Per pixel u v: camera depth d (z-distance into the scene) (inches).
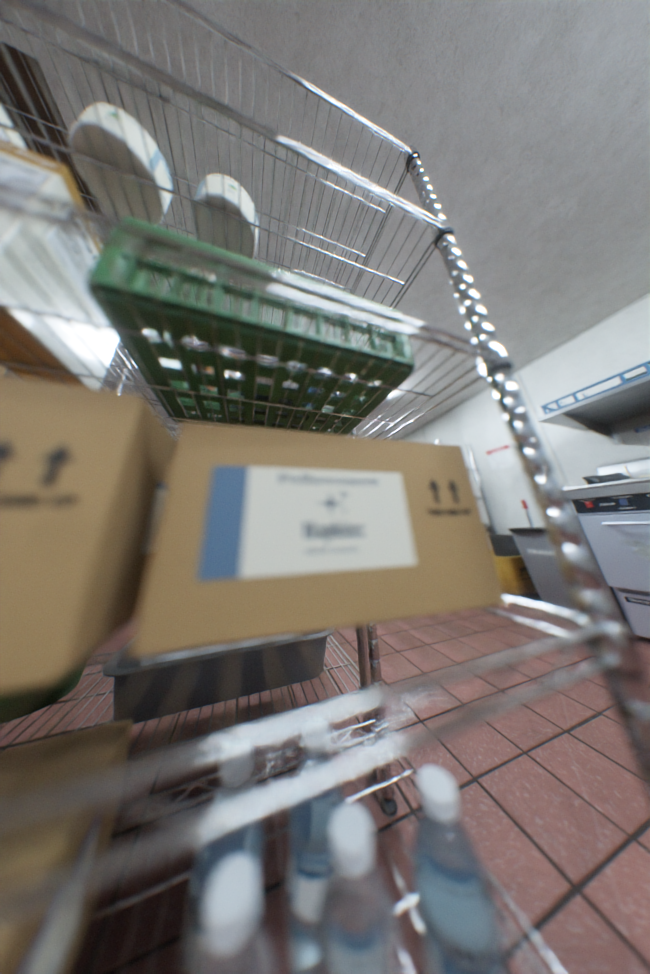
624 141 33.10
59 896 2.66
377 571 8.47
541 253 46.59
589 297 55.97
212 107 10.97
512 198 38.61
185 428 8.56
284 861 14.08
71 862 7.58
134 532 8.21
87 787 3.01
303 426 20.10
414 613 8.27
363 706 4.31
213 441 8.66
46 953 6.76
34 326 10.26
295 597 7.48
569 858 13.89
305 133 31.76
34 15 8.94
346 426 20.29
